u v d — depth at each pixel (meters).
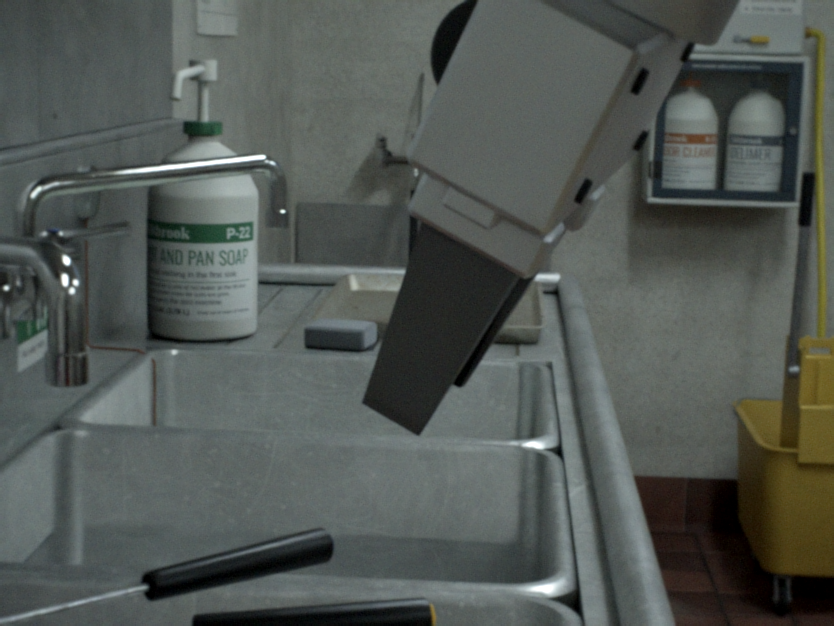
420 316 0.385
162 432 1.632
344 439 1.623
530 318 2.380
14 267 0.971
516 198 0.337
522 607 1.161
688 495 4.280
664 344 4.218
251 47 3.489
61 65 2.011
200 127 2.123
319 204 4.196
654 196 3.952
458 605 1.164
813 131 4.101
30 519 1.536
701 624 3.599
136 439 1.626
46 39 1.943
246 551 0.596
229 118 3.246
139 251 2.340
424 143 0.340
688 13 0.363
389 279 2.614
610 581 1.207
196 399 2.080
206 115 2.143
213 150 2.125
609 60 0.325
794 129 3.898
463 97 0.335
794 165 3.918
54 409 1.721
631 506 1.288
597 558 1.261
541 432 1.707
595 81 0.326
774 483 3.575
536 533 1.605
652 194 4.054
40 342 1.853
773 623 3.618
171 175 1.701
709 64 3.890
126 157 2.240
